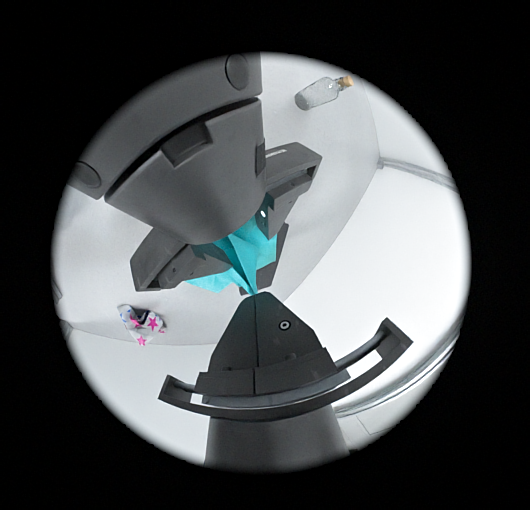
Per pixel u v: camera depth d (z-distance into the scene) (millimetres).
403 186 168
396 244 205
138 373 151
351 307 285
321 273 398
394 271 203
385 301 207
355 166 205
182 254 56
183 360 317
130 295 150
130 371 134
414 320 119
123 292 137
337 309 318
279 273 338
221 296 286
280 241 227
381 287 227
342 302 312
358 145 157
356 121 102
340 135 132
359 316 256
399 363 104
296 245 297
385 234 237
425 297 108
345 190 250
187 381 252
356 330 248
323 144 143
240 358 51
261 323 72
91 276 75
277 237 217
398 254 198
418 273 138
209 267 94
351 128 118
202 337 390
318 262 417
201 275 97
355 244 320
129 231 102
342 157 175
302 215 243
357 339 235
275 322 69
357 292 283
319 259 407
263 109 78
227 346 62
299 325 60
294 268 359
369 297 249
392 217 217
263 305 89
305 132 119
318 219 274
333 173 199
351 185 247
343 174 211
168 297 208
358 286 286
